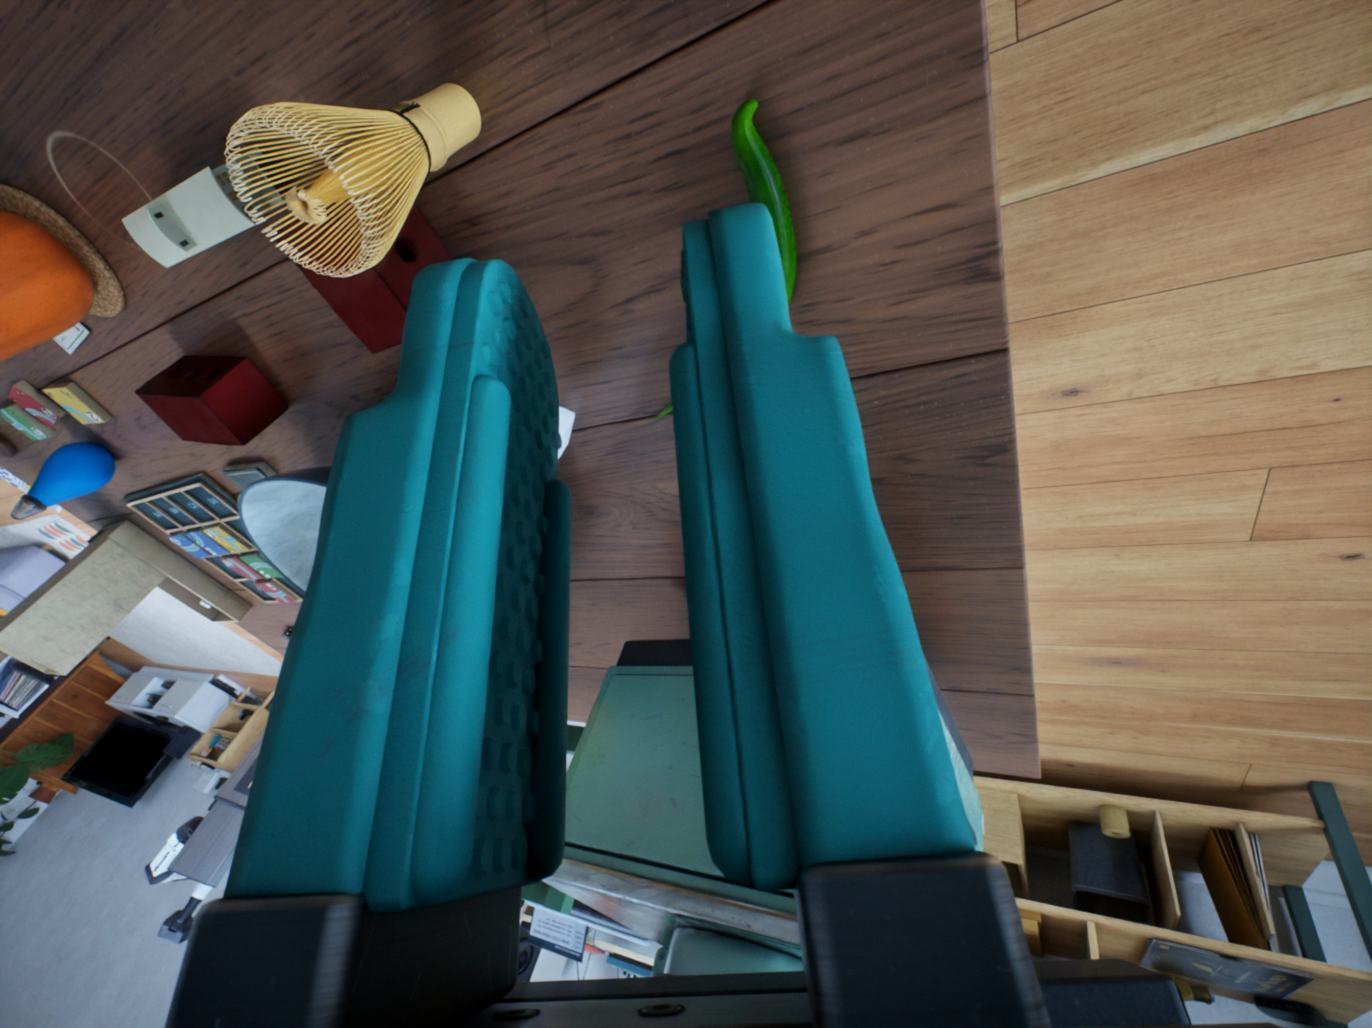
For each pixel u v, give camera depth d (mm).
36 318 415
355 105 297
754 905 320
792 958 322
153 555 844
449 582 52
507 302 76
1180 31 702
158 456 651
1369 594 1186
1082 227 874
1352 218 779
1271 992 1646
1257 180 779
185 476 668
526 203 308
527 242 325
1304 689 1430
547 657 71
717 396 57
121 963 3883
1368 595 1188
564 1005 57
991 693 514
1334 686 1394
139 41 306
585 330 357
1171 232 847
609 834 392
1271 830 1713
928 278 277
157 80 319
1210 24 691
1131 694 1637
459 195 316
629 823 391
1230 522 1159
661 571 525
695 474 54
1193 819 1797
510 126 282
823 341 57
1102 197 841
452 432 60
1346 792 1676
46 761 5075
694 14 231
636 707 456
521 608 67
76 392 586
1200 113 749
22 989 4093
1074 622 1494
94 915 4308
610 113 265
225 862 2833
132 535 827
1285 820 1659
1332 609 1238
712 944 342
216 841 2858
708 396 57
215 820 2909
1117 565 1320
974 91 223
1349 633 1270
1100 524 1253
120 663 6054
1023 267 937
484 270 72
